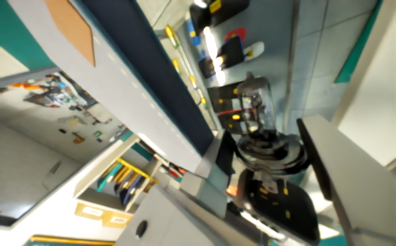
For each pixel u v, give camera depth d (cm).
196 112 10.4
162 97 11.8
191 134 14.9
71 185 101.8
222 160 6.3
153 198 5.6
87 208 94.0
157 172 183.2
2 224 72.5
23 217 79.1
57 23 6.4
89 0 7.4
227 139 7.4
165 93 10.9
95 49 6.4
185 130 15.0
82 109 455.1
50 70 93.7
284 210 9.1
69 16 5.2
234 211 43.7
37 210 85.2
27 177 221.3
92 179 95.2
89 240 110.0
